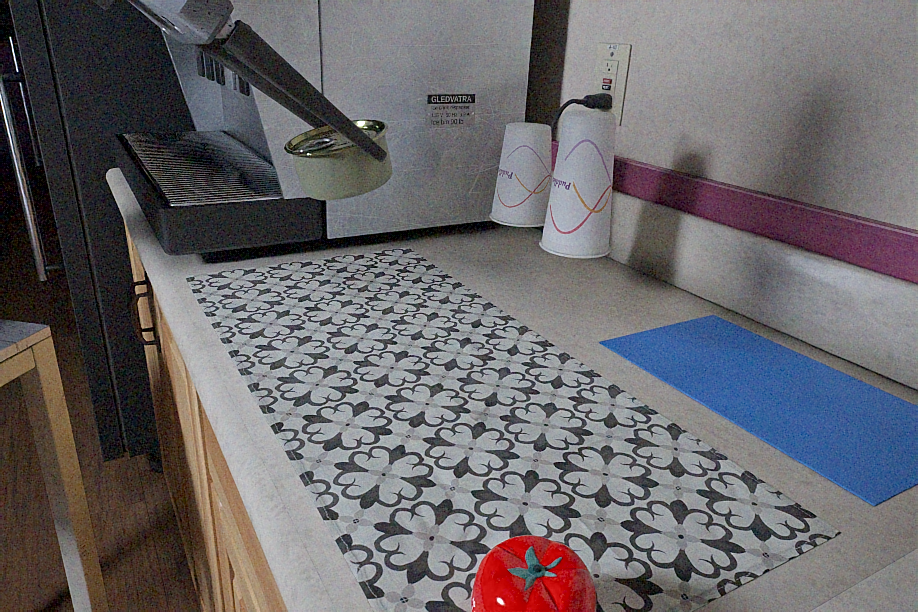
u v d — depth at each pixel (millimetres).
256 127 1212
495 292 866
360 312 785
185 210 864
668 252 911
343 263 942
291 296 822
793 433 582
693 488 506
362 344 707
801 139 766
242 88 1059
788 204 773
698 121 883
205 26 390
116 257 1599
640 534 457
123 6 1429
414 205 1029
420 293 849
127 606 1505
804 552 450
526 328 763
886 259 690
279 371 645
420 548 435
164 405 1344
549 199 824
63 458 1026
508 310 812
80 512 1078
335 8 867
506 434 561
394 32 917
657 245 926
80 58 1425
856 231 711
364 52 906
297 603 403
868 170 709
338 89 906
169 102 1536
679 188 905
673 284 914
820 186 756
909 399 651
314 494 480
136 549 1663
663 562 434
